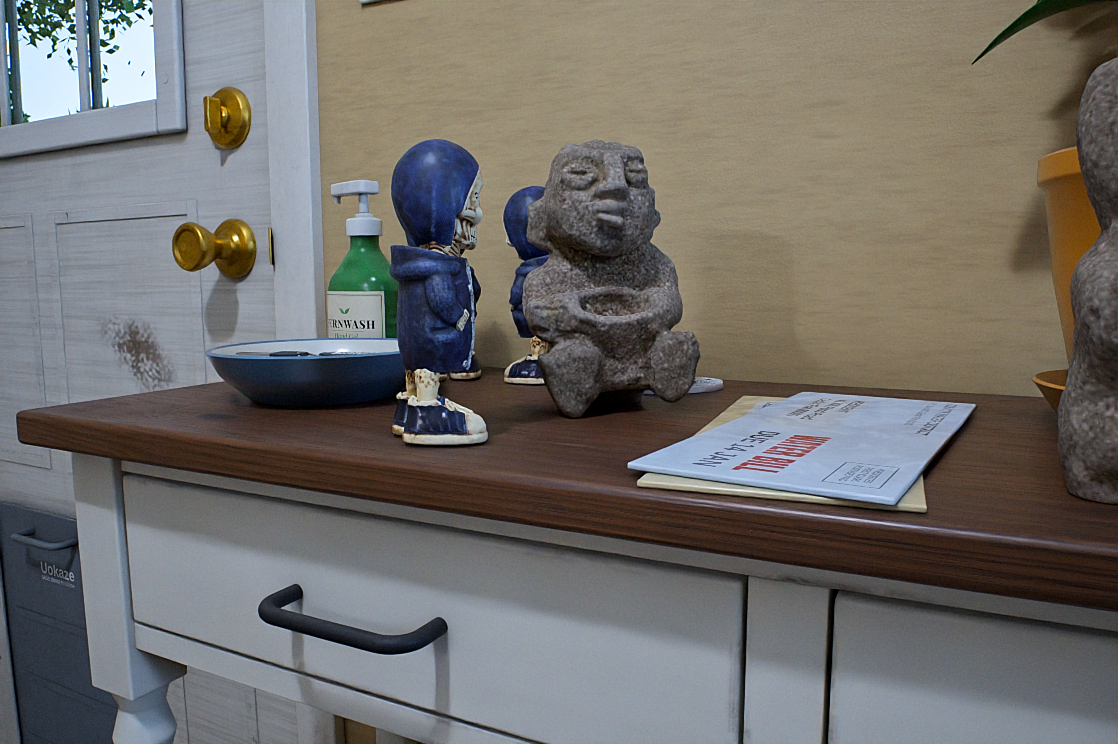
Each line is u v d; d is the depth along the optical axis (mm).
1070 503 290
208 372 932
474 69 727
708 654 336
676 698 345
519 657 380
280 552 446
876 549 276
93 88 1015
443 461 365
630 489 318
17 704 1189
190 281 929
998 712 287
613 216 470
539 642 374
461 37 730
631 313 489
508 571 378
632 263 499
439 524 396
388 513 410
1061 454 303
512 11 704
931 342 580
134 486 500
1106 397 281
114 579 515
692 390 568
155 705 545
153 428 449
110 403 538
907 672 300
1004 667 285
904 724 303
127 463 504
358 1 778
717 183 638
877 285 592
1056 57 525
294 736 934
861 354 603
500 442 406
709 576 334
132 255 972
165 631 508
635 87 660
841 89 589
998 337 559
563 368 466
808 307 617
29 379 1103
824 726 323
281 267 843
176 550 488
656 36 648
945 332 575
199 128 896
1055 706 278
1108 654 269
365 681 428
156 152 933
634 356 481
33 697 1164
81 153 998
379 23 769
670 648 344
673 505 308
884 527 274
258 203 867
